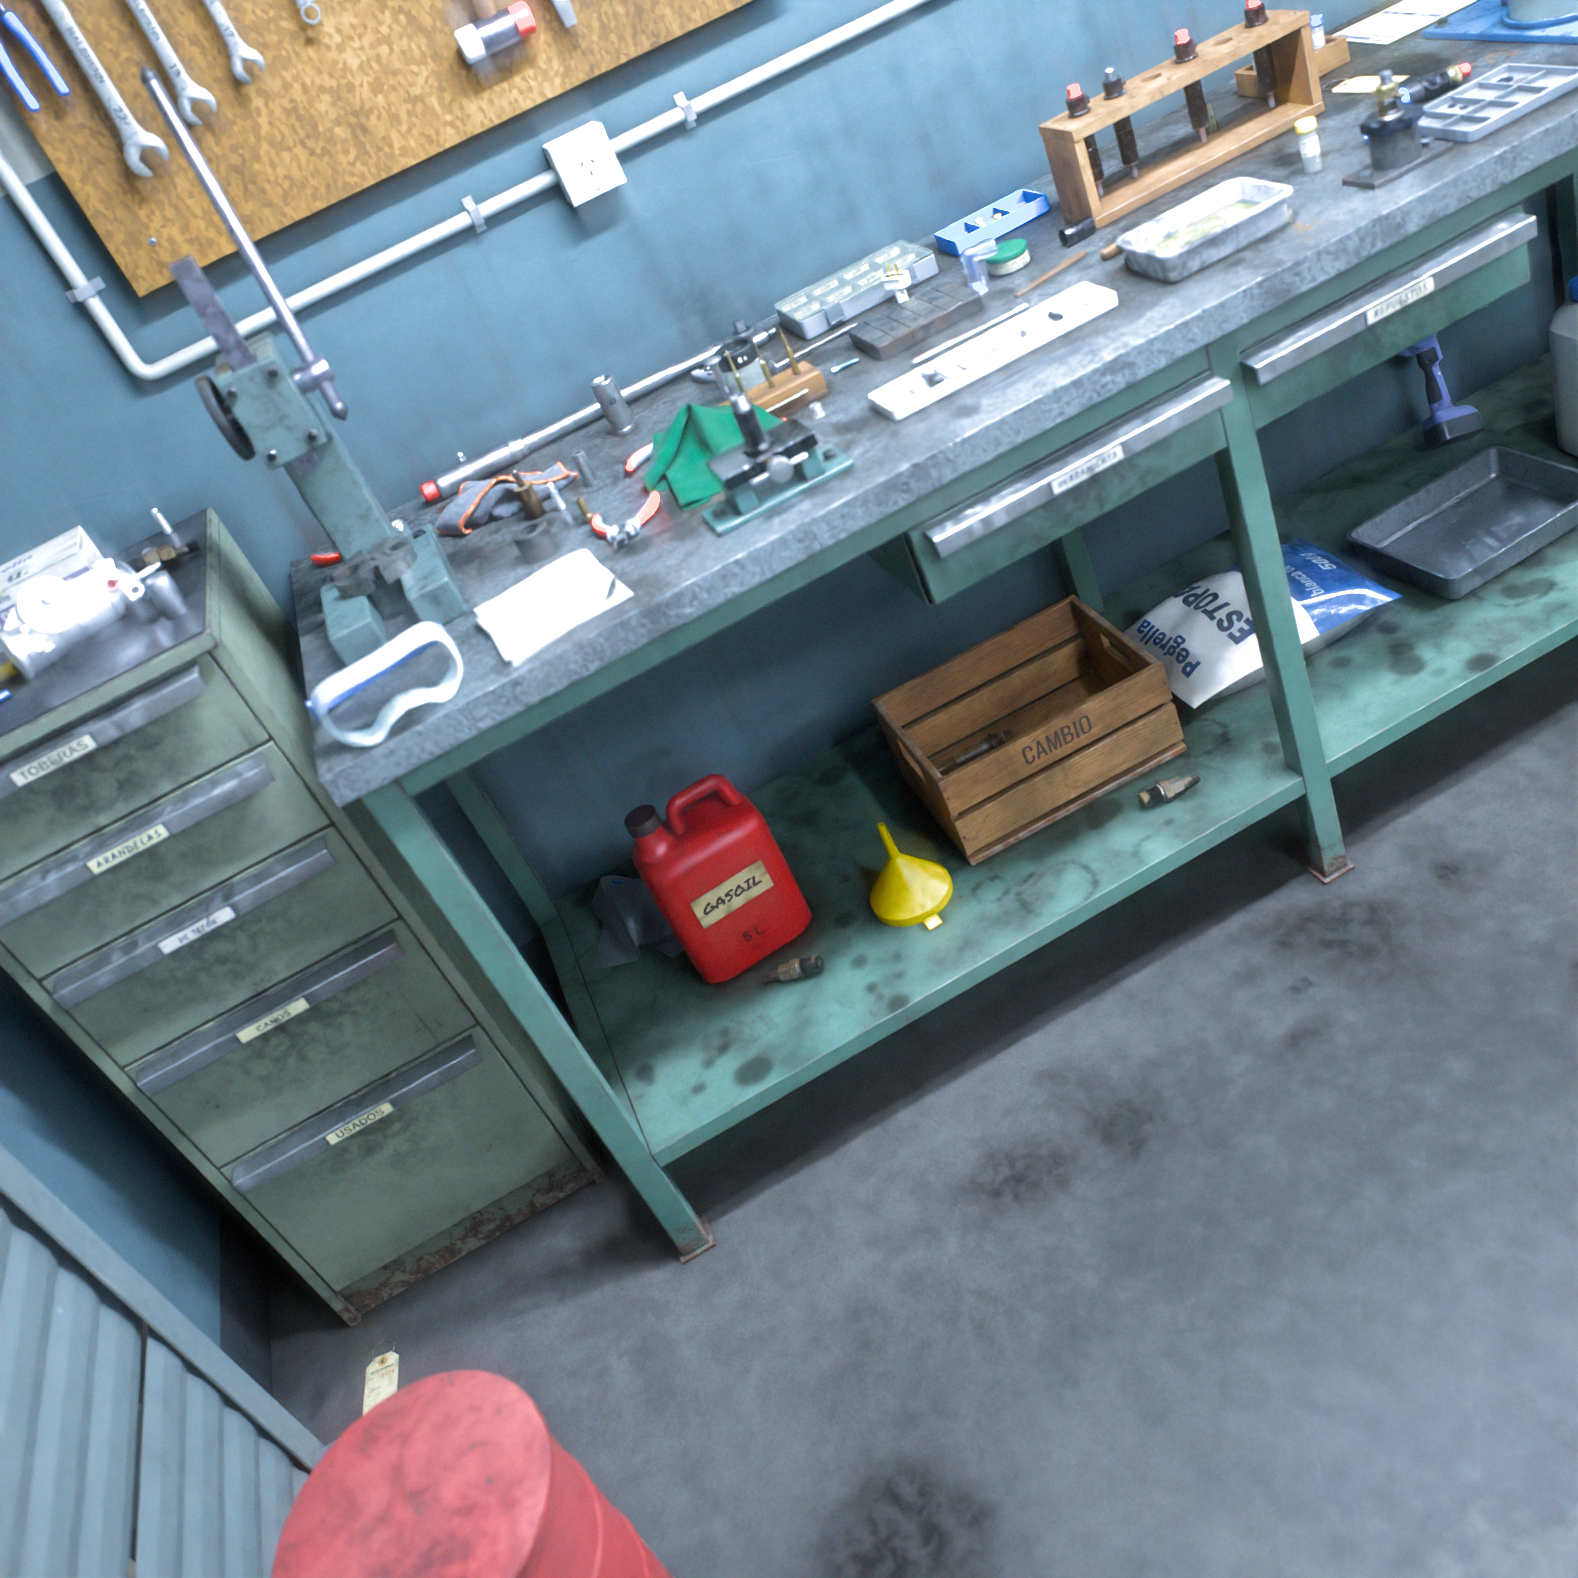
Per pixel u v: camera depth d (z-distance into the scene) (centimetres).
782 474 152.3
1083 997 207.6
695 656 231.8
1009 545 165.1
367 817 184.8
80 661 163.7
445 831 229.9
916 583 166.5
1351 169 173.9
